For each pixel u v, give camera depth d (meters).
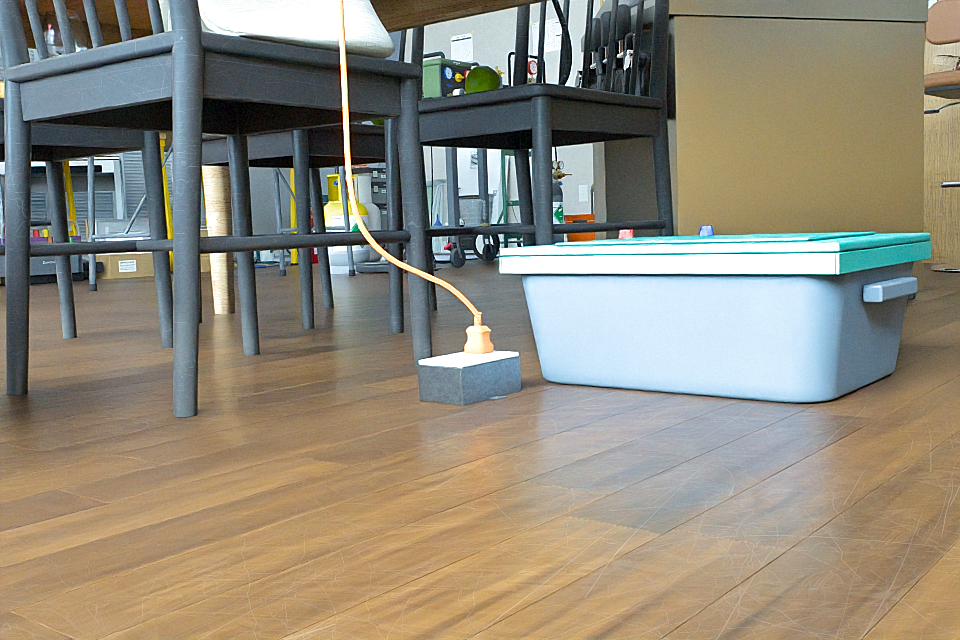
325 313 2.609
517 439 1.008
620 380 1.275
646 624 0.537
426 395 1.242
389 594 0.595
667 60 2.069
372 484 0.852
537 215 1.788
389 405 1.227
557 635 0.527
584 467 0.883
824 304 1.101
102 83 1.290
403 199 1.522
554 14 6.998
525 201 2.334
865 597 0.564
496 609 0.566
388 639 0.530
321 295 3.331
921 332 1.751
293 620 0.561
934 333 1.730
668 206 2.093
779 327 1.127
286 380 1.463
